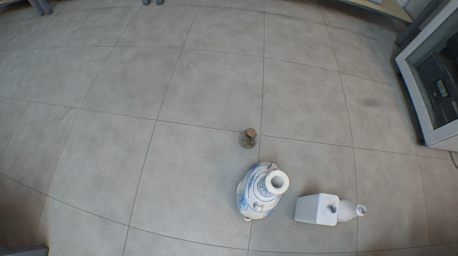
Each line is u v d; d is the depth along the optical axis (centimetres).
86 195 64.9
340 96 86.0
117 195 65.6
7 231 54.7
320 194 49.7
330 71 93.0
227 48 98.2
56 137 75.4
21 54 104.2
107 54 98.0
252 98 84.5
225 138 76.3
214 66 92.5
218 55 95.8
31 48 106.3
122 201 64.7
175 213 63.6
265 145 75.0
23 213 59.1
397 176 67.8
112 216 62.1
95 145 74.2
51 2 137.7
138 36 104.0
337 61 96.6
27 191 63.4
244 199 51.8
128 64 93.9
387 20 123.9
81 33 109.0
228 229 61.5
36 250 47.8
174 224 61.9
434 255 50.9
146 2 117.7
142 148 74.1
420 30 111.4
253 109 82.0
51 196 63.5
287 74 91.0
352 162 71.4
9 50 108.0
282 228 61.3
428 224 57.1
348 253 55.7
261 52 97.3
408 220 58.9
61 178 67.2
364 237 57.8
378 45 106.5
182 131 77.4
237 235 60.5
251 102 83.6
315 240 58.8
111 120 79.5
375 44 106.7
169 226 61.6
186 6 117.4
